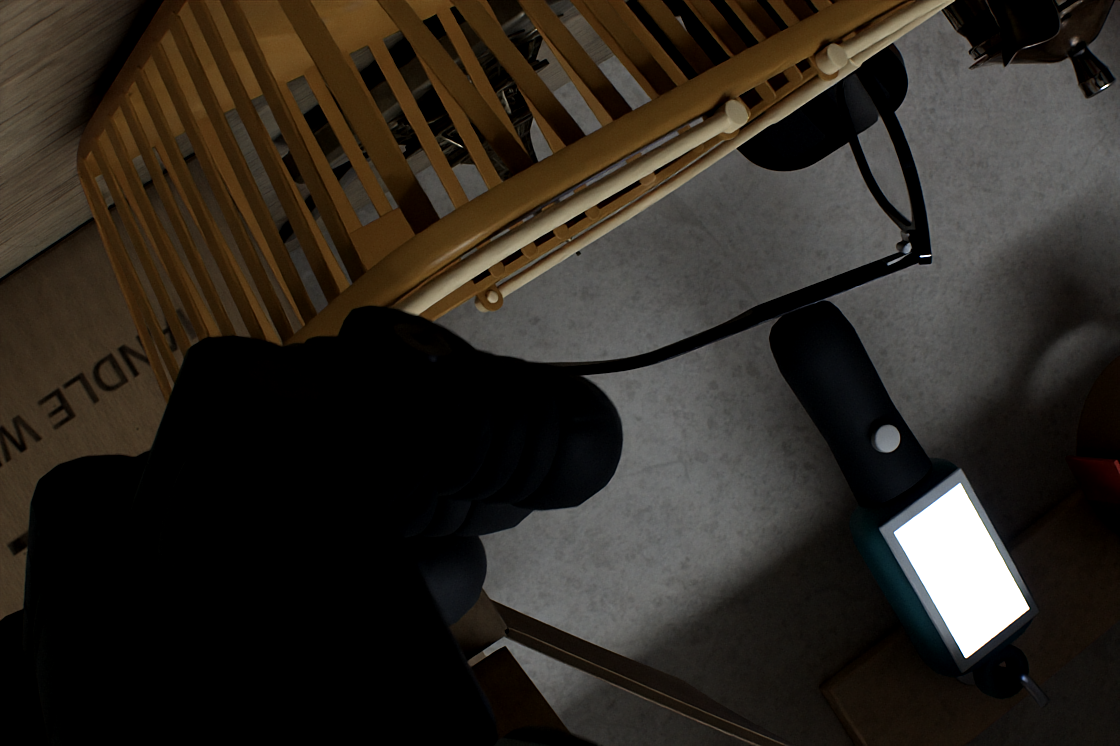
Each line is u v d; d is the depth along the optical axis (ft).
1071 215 2.798
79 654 0.359
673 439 2.635
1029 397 2.754
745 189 2.691
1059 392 2.766
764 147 2.342
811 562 2.660
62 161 1.216
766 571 2.646
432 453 0.406
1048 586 2.664
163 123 0.977
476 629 1.485
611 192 0.849
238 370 0.359
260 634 0.290
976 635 2.426
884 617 2.676
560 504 0.450
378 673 0.279
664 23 0.933
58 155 1.193
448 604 0.546
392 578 0.308
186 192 0.982
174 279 1.037
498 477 0.431
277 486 0.322
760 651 2.633
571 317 2.621
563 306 2.621
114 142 1.042
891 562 2.419
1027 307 2.767
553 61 2.317
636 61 0.911
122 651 0.359
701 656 2.615
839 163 2.725
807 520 2.665
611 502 2.609
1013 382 2.751
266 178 1.827
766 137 2.328
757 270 2.683
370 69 1.617
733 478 2.648
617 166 2.655
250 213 1.217
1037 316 2.769
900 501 2.421
